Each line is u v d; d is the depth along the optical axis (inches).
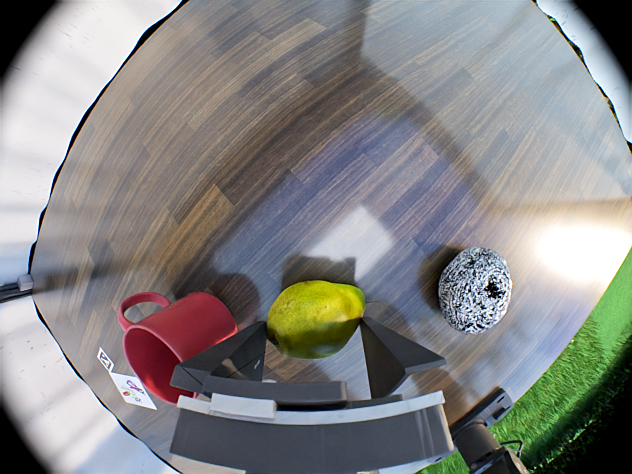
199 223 8.13
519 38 6.14
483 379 8.25
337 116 7.49
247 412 2.10
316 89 7.40
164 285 8.50
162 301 7.86
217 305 7.91
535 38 6.00
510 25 6.07
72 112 7.15
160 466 10.20
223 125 7.71
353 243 7.92
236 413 2.07
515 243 7.52
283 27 7.06
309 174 7.76
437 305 7.98
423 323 8.08
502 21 6.09
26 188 6.88
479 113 7.04
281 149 7.72
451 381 8.32
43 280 9.47
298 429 2.05
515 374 8.15
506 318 7.87
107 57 6.46
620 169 6.33
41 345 8.83
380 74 7.18
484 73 6.72
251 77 7.44
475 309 5.79
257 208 7.96
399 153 7.51
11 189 6.02
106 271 8.73
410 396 8.47
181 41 7.27
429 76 7.02
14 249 7.98
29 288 9.43
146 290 8.61
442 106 7.16
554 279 7.50
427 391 8.42
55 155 7.59
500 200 7.39
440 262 7.82
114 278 8.72
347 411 2.25
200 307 7.06
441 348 8.16
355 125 7.50
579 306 7.51
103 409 10.19
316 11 6.87
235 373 3.56
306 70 7.32
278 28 7.08
